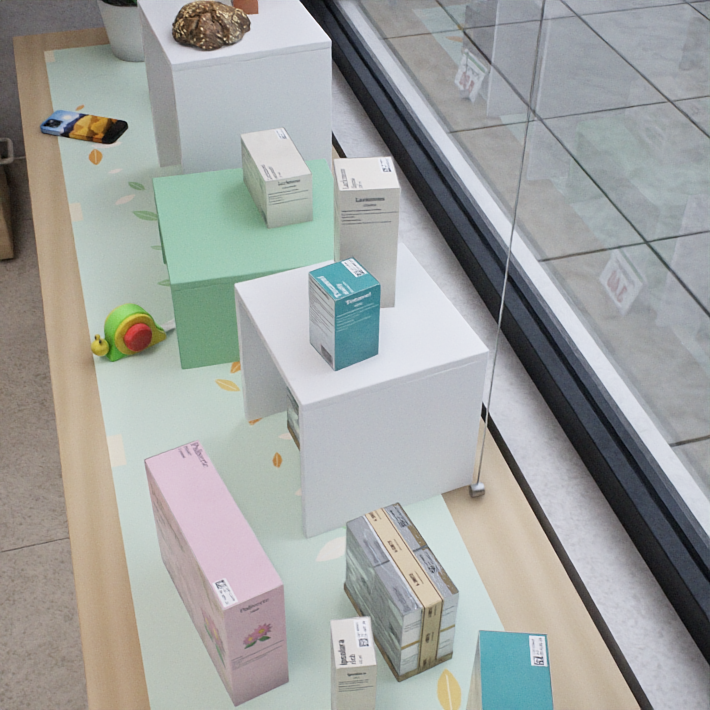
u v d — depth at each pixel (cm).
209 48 148.2
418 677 107.3
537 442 132.7
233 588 95.2
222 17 149.5
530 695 87.5
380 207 108.8
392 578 102.2
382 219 109.8
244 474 127.9
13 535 176.7
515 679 88.6
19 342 214.2
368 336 109.3
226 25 149.4
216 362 142.6
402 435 115.8
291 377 109.0
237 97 152.4
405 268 123.6
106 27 208.5
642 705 107.5
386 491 121.0
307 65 153.2
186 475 105.5
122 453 130.3
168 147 179.3
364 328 108.2
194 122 152.5
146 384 139.8
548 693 87.7
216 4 151.7
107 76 206.7
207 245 138.5
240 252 137.4
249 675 102.2
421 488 123.5
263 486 126.5
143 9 159.1
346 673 92.0
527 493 128.4
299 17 157.7
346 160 111.4
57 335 147.2
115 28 206.3
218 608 95.0
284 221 141.6
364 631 94.3
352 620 95.1
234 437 132.6
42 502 182.3
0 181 234.1
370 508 121.8
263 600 95.5
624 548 120.2
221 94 151.2
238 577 96.1
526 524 122.7
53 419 197.6
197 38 148.1
